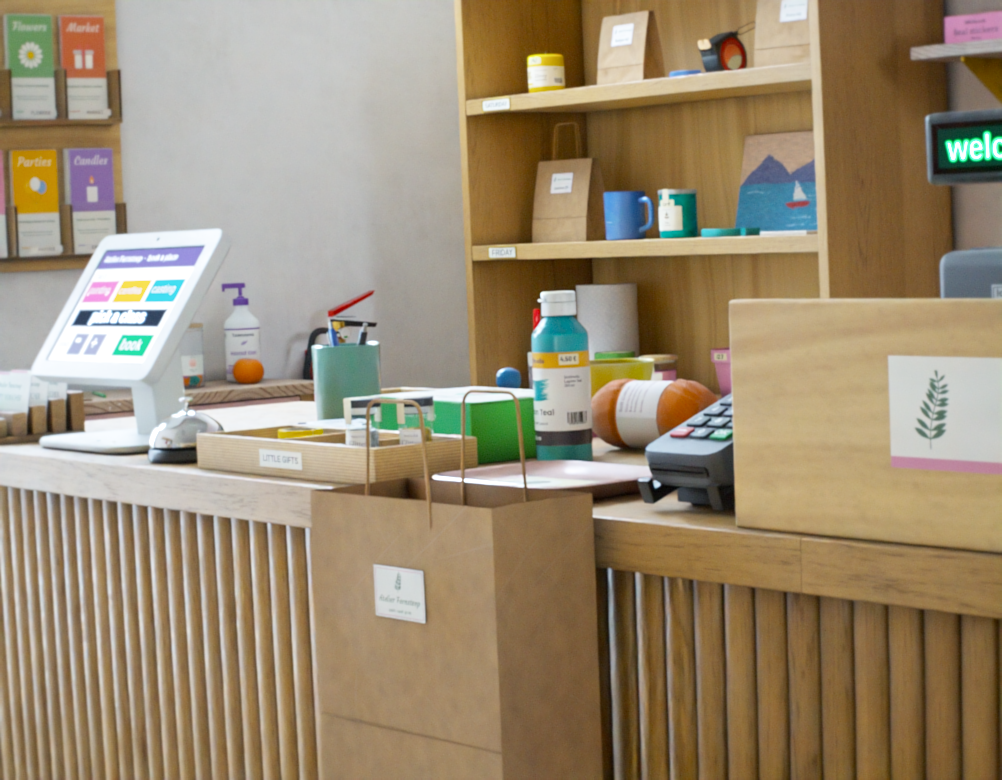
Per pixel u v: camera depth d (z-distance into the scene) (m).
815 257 4.245
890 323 1.459
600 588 1.748
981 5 3.912
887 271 3.880
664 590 1.691
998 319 1.389
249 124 4.660
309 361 4.646
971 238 3.976
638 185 4.614
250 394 4.352
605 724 1.756
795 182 4.216
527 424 2.141
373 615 1.713
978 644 1.452
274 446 2.064
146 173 4.506
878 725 1.529
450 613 1.643
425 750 1.678
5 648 2.583
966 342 1.411
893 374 1.460
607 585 1.748
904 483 1.460
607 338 4.482
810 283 4.260
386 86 4.884
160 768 2.315
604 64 4.370
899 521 1.466
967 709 1.464
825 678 1.563
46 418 2.596
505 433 2.126
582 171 4.476
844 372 1.494
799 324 1.523
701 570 1.601
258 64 4.670
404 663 1.689
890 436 1.467
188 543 2.226
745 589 1.622
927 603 1.438
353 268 4.842
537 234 4.564
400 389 2.803
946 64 3.987
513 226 4.604
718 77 3.952
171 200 4.546
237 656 2.180
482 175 4.548
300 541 2.072
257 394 4.362
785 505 1.547
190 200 4.575
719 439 1.667
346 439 2.022
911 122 3.912
